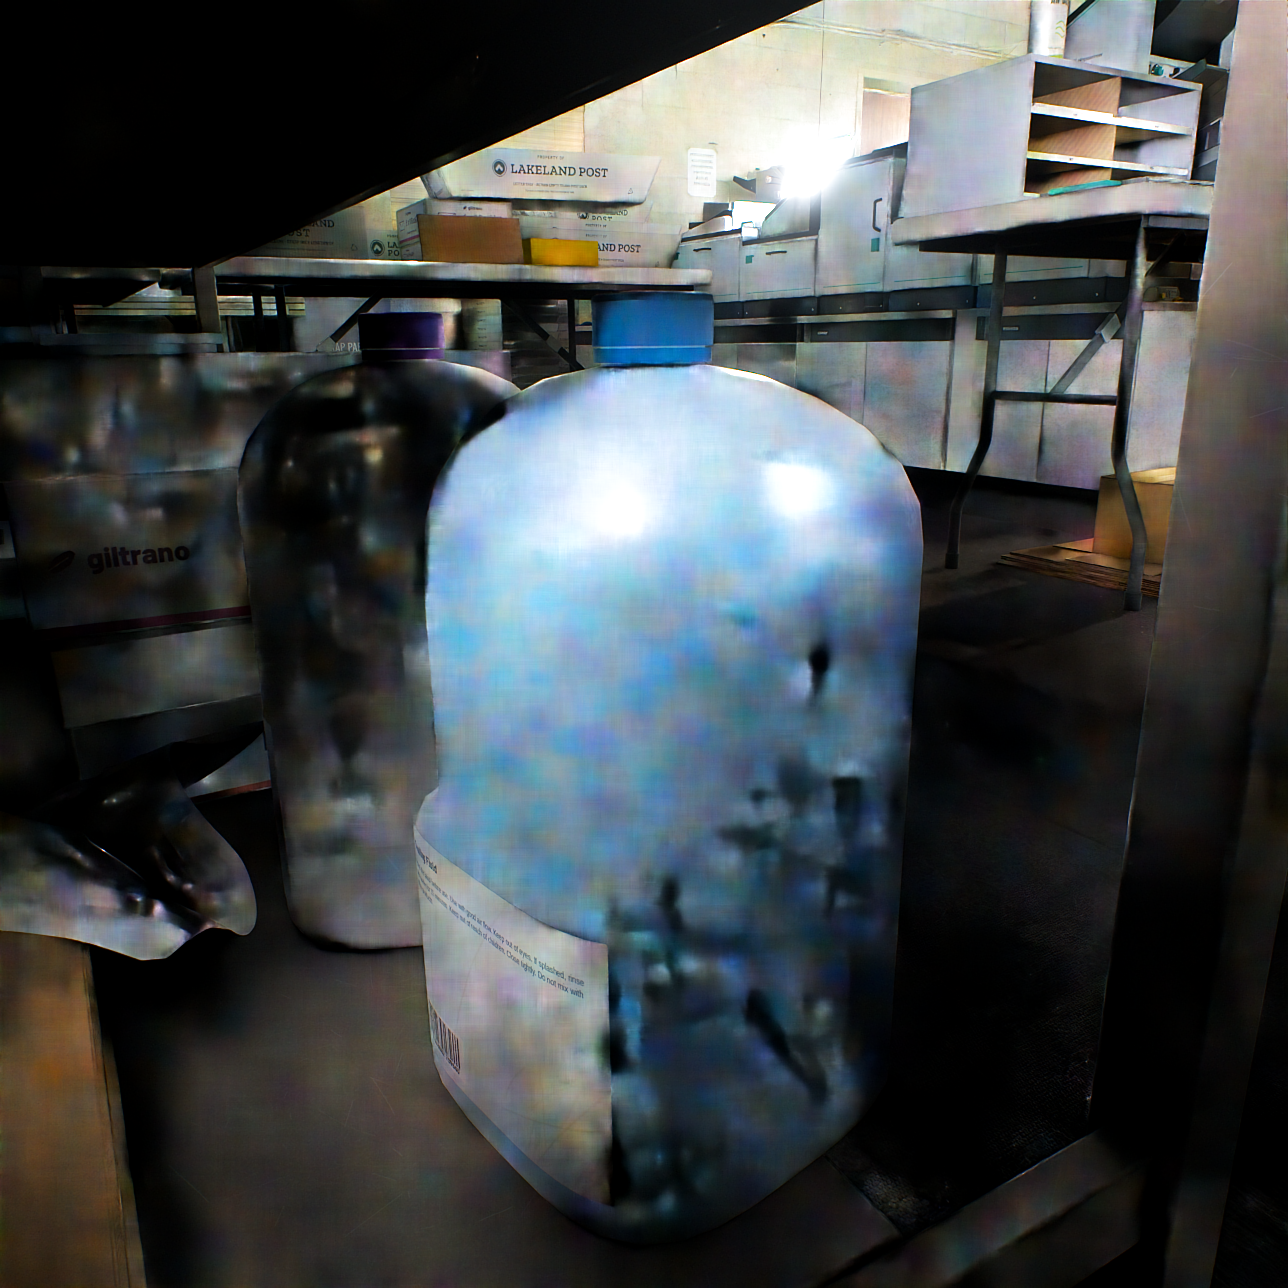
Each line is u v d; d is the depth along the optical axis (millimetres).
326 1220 347
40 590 604
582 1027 309
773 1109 335
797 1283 322
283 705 463
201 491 630
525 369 3811
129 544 619
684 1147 317
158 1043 436
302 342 5337
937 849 1056
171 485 622
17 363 569
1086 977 842
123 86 842
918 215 2073
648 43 554
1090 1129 395
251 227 1493
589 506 270
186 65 782
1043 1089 717
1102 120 1921
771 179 6173
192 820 501
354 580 441
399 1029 443
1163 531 2176
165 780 494
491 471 298
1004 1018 792
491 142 777
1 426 573
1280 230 287
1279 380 293
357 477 431
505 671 295
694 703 277
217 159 1172
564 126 5992
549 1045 320
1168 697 339
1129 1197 368
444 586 312
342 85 848
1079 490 3247
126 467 607
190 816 500
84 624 619
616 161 2845
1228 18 3019
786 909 316
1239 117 292
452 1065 378
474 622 303
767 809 300
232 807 660
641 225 3261
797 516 287
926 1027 783
